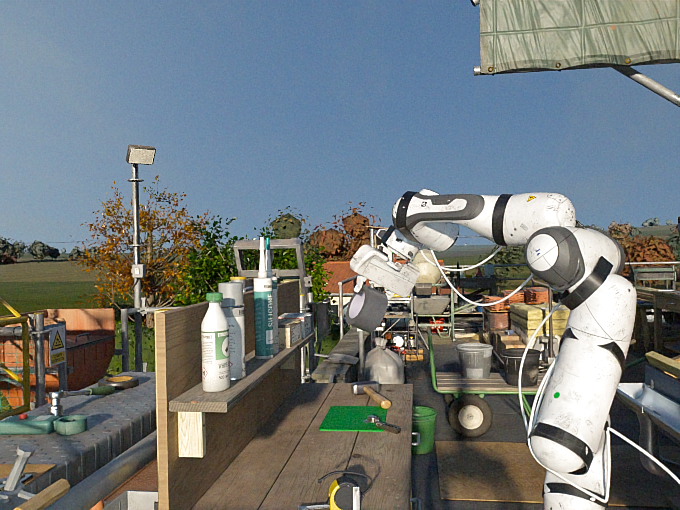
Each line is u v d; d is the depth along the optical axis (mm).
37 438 1255
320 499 1273
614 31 3013
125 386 1699
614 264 1126
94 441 1225
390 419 1866
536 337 6172
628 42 3014
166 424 1130
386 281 1548
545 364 5888
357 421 1837
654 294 6918
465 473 3638
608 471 1074
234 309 1314
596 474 1103
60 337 3531
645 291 8467
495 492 3347
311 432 1749
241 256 4813
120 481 1108
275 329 1661
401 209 1387
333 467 1461
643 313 7482
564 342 1094
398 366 4937
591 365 1047
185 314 1230
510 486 3427
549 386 1100
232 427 1521
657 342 6922
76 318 4317
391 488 1324
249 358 1587
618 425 4586
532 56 3075
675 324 10376
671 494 3279
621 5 3004
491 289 11417
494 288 10961
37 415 1439
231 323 1312
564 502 1078
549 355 5923
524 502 3231
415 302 9357
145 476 3727
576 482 1097
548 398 1080
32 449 848
